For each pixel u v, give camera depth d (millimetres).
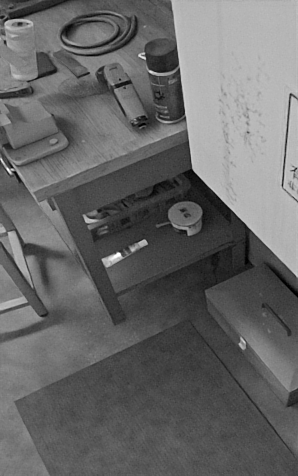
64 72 1510
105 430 1757
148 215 1977
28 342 1978
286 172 932
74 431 1766
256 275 1842
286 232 1061
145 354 1893
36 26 1657
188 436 1718
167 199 2032
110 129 1356
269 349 1686
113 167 1320
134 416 1772
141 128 1330
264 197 1063
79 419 1787
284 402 1726
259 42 795
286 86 794
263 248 1883
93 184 1387
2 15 1595
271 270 1865
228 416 1740
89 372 1877
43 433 1773
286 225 1044
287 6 697
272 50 777
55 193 1300
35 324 2018
